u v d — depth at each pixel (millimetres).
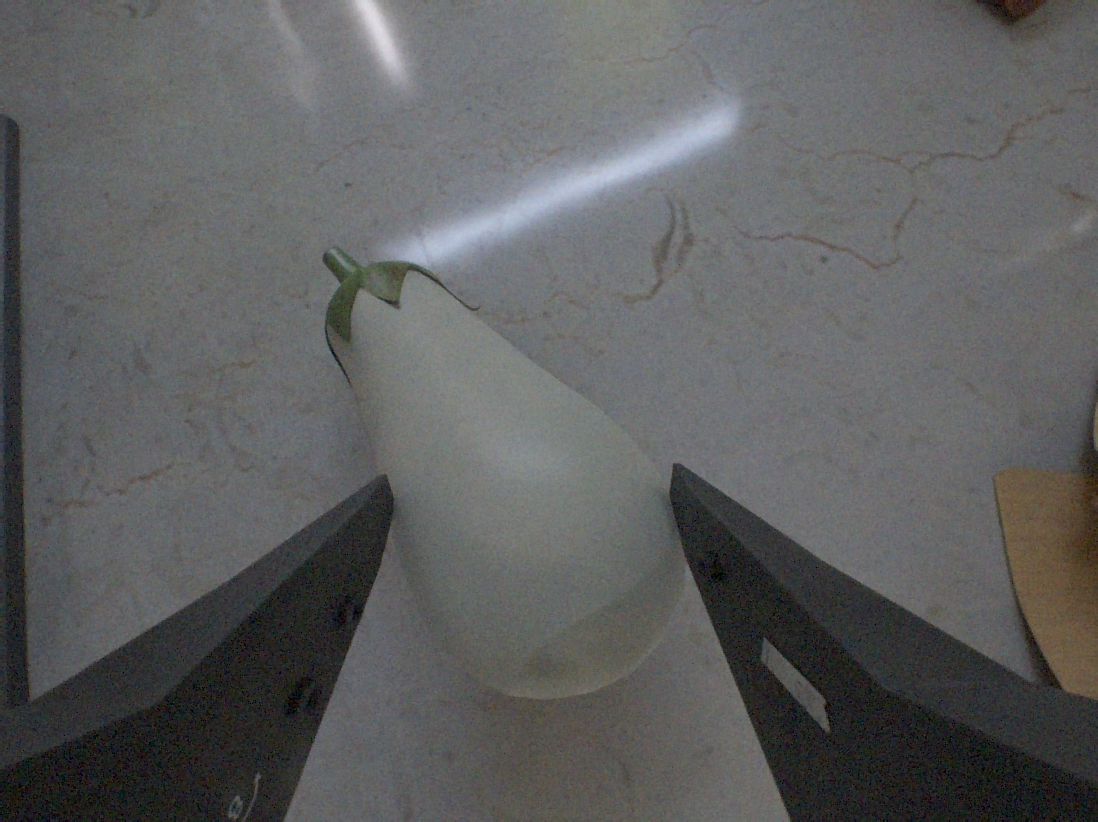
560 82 220
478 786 134
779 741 63
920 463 152
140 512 170
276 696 63
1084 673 122
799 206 188
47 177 230
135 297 201
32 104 249
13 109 249
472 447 92
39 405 188
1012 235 176
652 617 85
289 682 66
